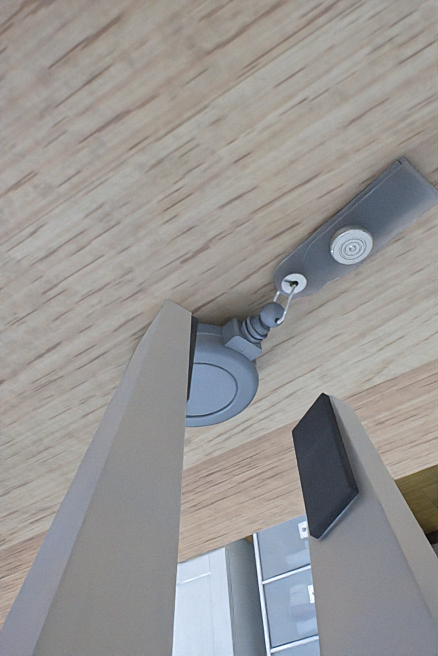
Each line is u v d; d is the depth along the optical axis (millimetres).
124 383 97
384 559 84
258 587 1800
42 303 140
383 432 188
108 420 86
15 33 99
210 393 152
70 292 138
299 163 120
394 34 104
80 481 73
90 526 51
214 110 111
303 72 107
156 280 138
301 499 213
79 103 108
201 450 187
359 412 180
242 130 114
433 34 104
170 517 58
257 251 134
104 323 146
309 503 107
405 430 188
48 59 102
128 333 149
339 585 91
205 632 1624
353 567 90
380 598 81
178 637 1661
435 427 189
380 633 77
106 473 59
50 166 116
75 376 158
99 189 120
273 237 132
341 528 98
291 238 132
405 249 137
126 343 151
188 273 137
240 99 110
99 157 115
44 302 140
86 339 149
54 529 70
